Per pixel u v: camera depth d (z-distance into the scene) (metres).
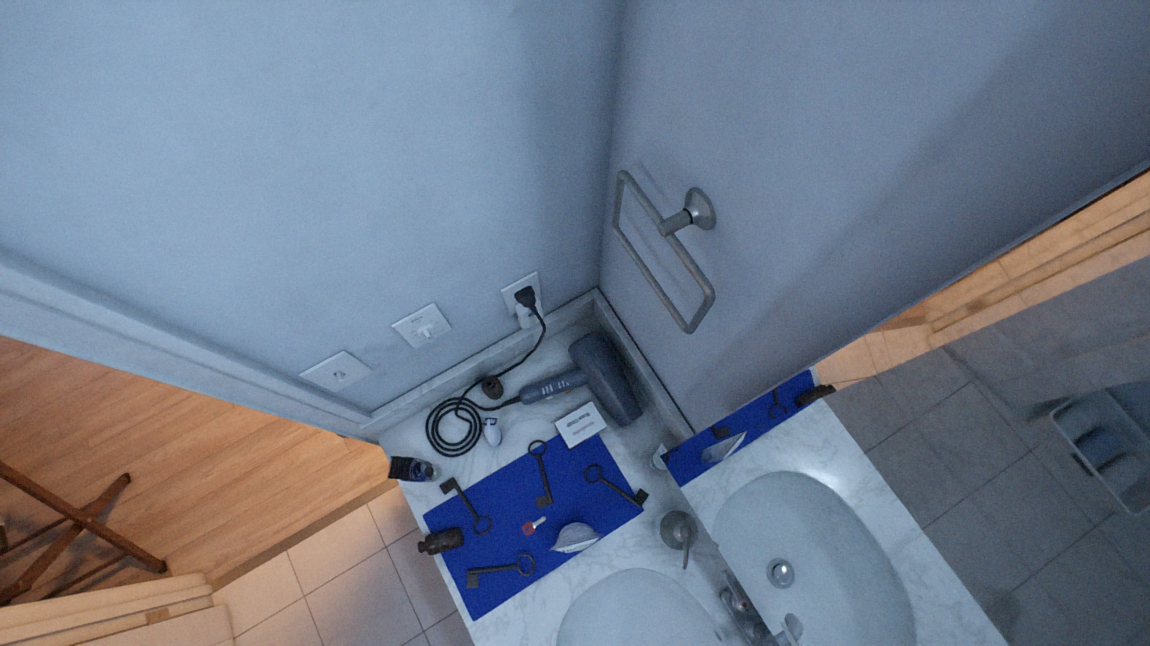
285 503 1.885
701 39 0.410
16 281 0.376
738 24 0.367
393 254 0.621
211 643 1.642
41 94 0.304
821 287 0.433
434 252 0.664
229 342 0.596
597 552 1.029
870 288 0.383
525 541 1.034
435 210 0.592
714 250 0.566
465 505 1.056
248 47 0.342
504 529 1.041
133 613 1.479
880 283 0.371
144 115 0.344
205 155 0.390
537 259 0.840
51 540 1.849
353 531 1.854
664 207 0.623
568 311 1.081
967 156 0.271
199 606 1.716
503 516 1.049
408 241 0.615
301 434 1.962
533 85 0.508
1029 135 0.240
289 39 0.352
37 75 0.296
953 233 0.300
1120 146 0.213
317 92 0.395
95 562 1.826
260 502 1.886
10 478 1.474
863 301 0.397
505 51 0.456
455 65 0.440
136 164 0.368
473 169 0.567
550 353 1.157
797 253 0.439
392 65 0.409
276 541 1.845
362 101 0.422
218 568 1.818
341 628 1.759
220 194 0.425
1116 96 0.206
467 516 1.049
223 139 0.387
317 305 0.627
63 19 0.281
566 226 0.797
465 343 0.981
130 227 0.407
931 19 0.253
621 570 1.022
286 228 0.495
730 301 0.594
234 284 0.521
